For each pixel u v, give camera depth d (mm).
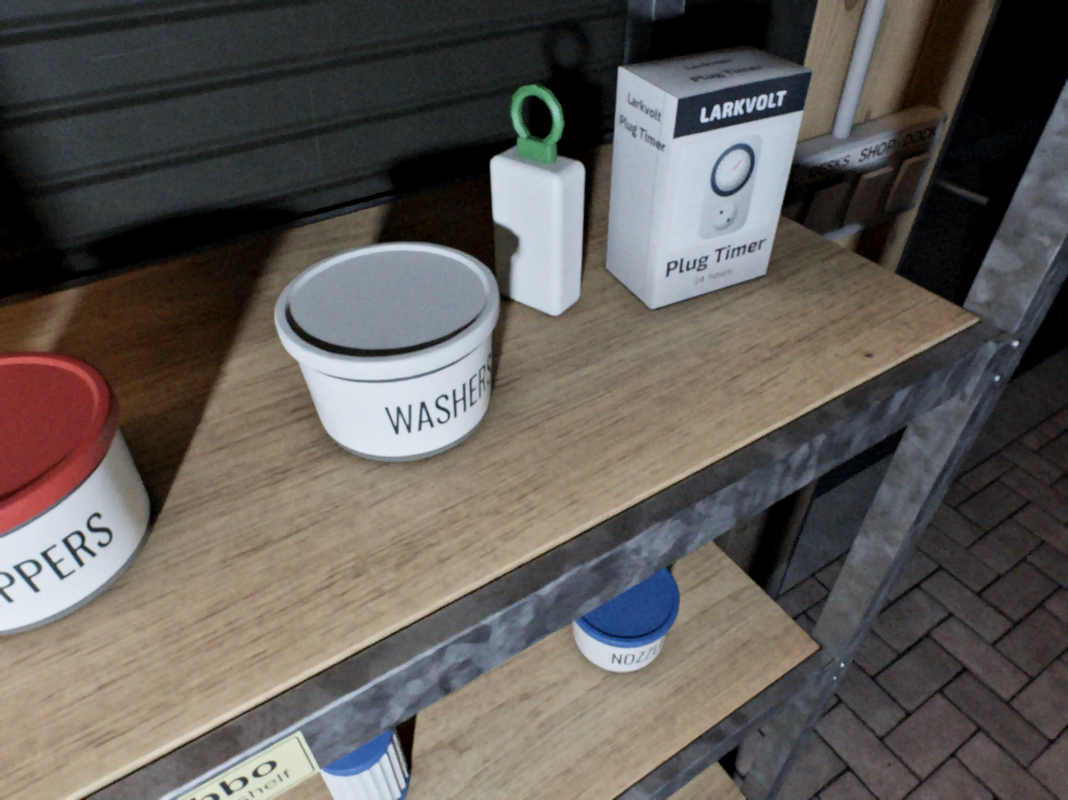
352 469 359
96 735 261
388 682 282
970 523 2037
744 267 478
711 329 447
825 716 1626
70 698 271
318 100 541
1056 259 411
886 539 595
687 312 461
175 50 474
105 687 274
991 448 2261
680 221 427
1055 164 390
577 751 645
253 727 265
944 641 1763
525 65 619
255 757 261
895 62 893
